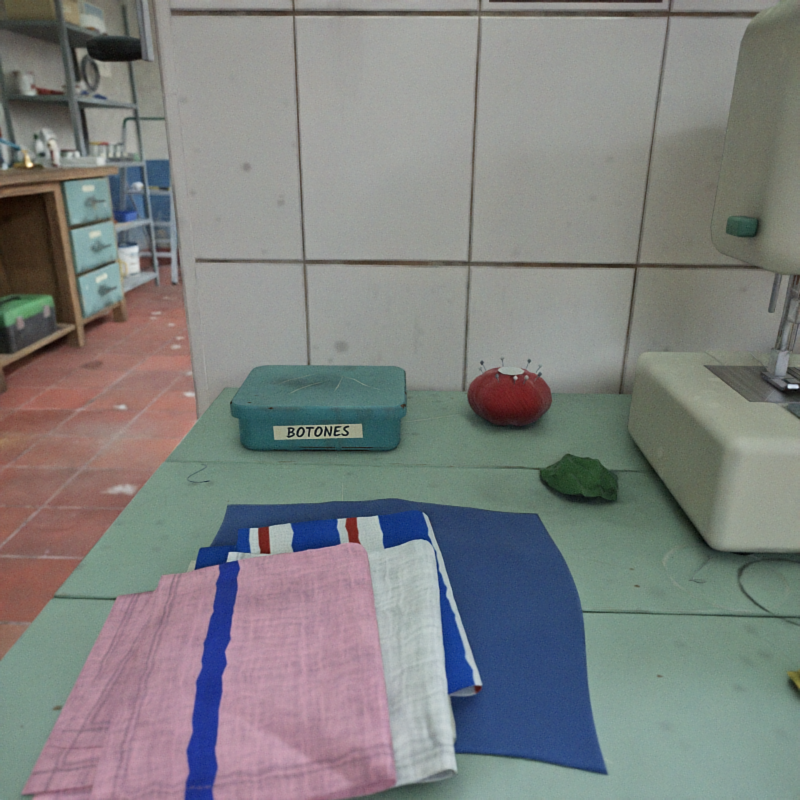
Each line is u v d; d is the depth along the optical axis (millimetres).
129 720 260
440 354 658
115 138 5126
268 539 365
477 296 637
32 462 2217
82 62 4565
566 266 626
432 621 290
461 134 588
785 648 313
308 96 581
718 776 249
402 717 257
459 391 637
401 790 243
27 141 3989
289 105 584
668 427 435
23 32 3816
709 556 382
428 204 609
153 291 4790
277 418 491
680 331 642
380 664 270
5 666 299
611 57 563
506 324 646
